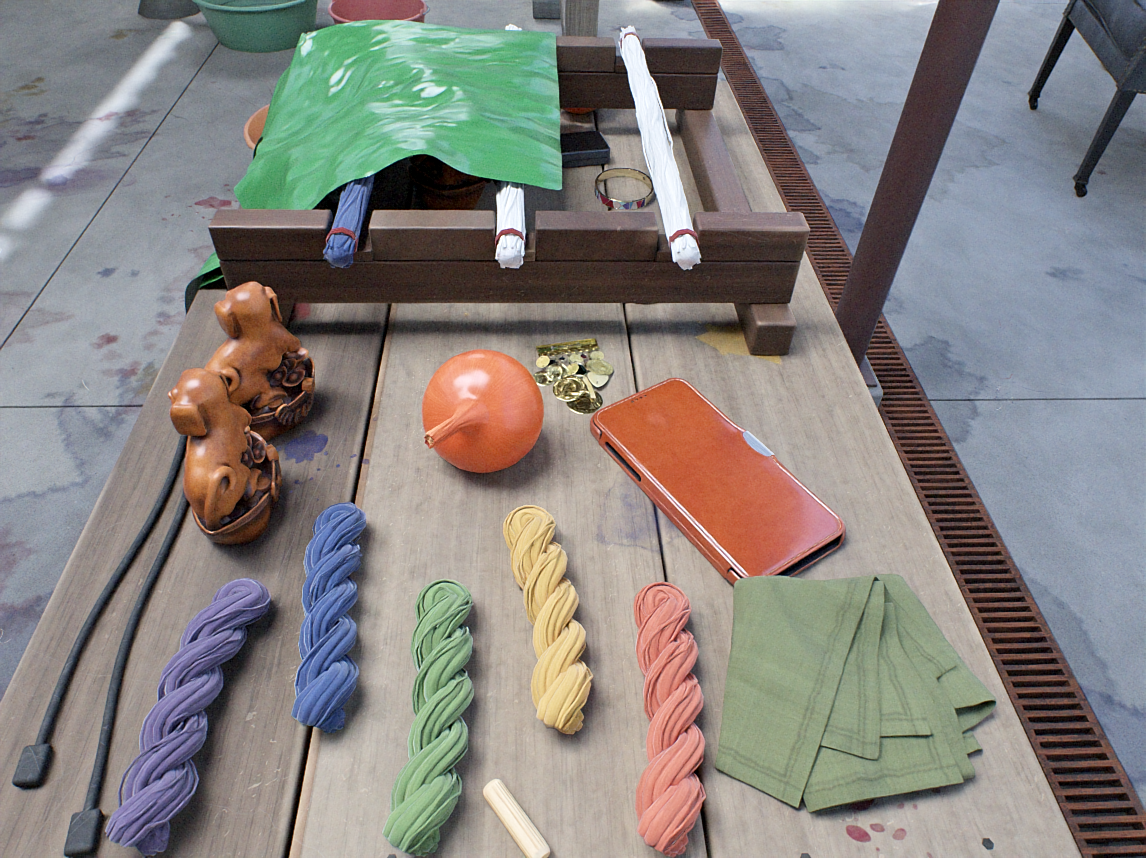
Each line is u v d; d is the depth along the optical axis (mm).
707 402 534
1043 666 1264
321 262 543
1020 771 378
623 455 500
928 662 405
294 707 367
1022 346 1838
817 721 373
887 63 3039
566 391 553
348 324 601
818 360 588
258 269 545
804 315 627
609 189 759
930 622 423
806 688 383
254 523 447
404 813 333
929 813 363
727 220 546
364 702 392
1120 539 1448
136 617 417
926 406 1685
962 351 1818
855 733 372
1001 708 400
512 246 514
